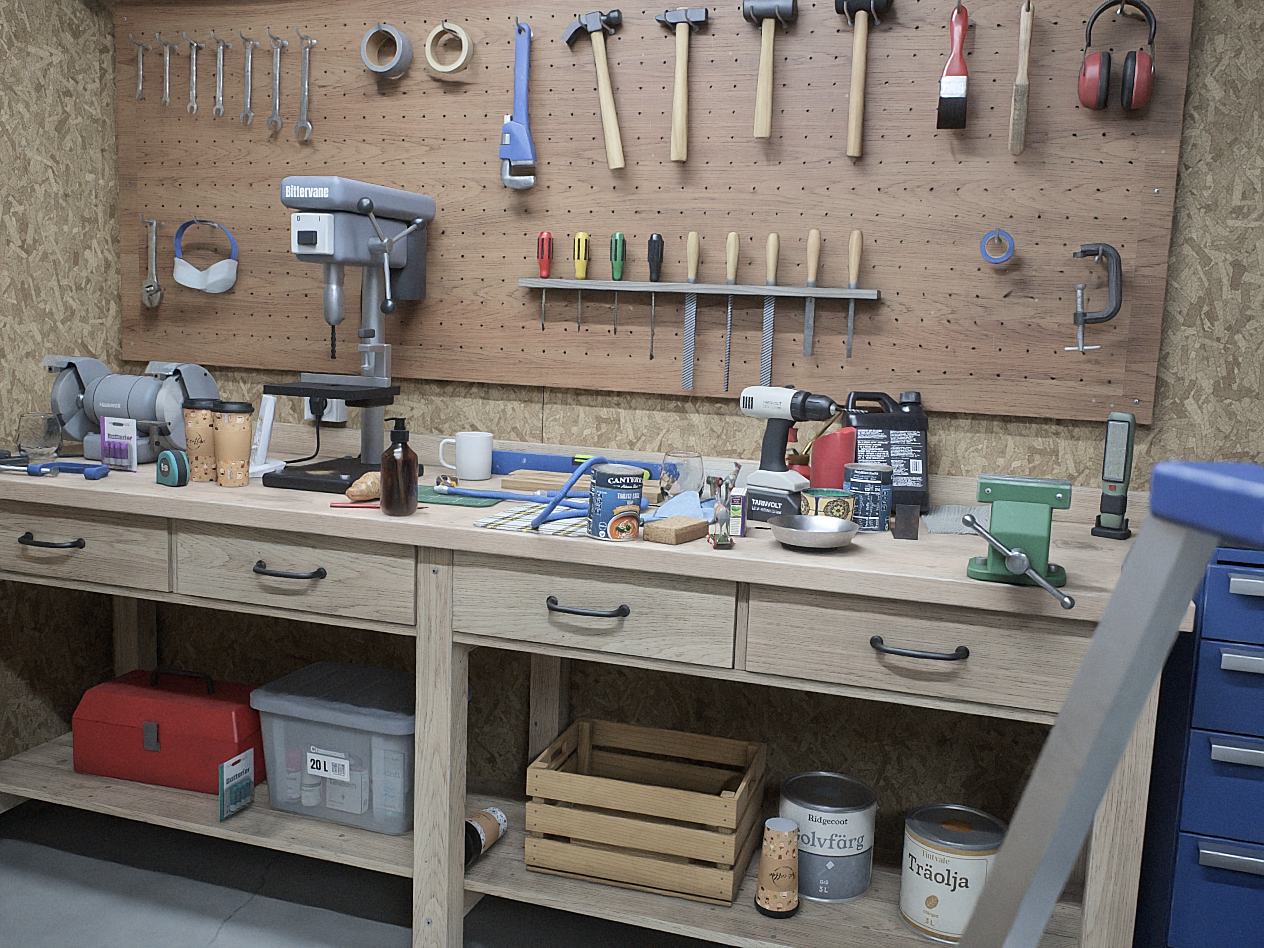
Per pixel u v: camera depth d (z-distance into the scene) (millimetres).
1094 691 677
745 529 2015
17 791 2515
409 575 2057
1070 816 669
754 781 2274
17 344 2700
